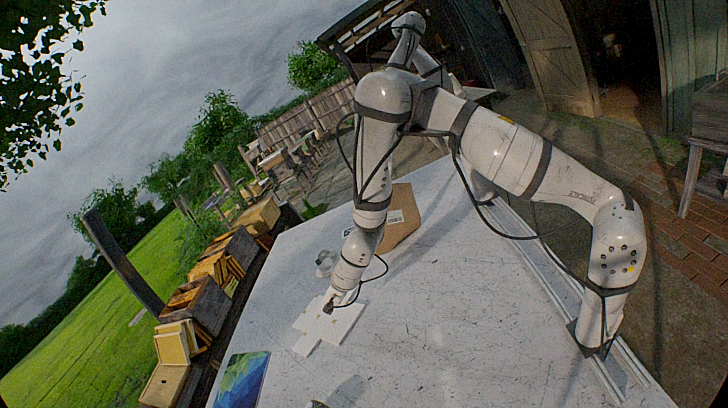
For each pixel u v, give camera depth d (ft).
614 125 5.778
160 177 158.401
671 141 3.467
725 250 1.349
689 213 2.171
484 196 3.099
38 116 3.170
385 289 2.814
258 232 9.681
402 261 3.103
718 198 1.531
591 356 0.934
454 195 3.774
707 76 1.946
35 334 35.434
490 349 1.561
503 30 12.668
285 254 4.837
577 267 3.521
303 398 1.859
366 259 1.771
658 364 1.282
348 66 14.485
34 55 2.276
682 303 1.502
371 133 1.273
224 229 10.262
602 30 7.501
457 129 1.101
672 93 2.965
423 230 3.437
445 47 16.547
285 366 2.330
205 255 7.309
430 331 2.031
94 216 4.867
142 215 115.335
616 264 0.680
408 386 1.623
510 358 1.390
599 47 7.521
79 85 4.365
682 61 2.376
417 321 2.206
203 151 52.726
